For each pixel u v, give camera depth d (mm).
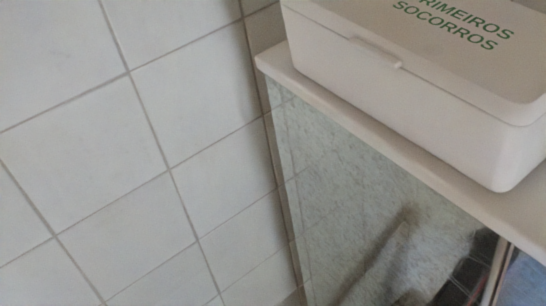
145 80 594
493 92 335
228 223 825
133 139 624
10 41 479
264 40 681
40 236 607
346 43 416
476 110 349
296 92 503
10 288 616
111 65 557
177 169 695
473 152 375
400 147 428
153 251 745
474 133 363
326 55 448
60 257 642
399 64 376
